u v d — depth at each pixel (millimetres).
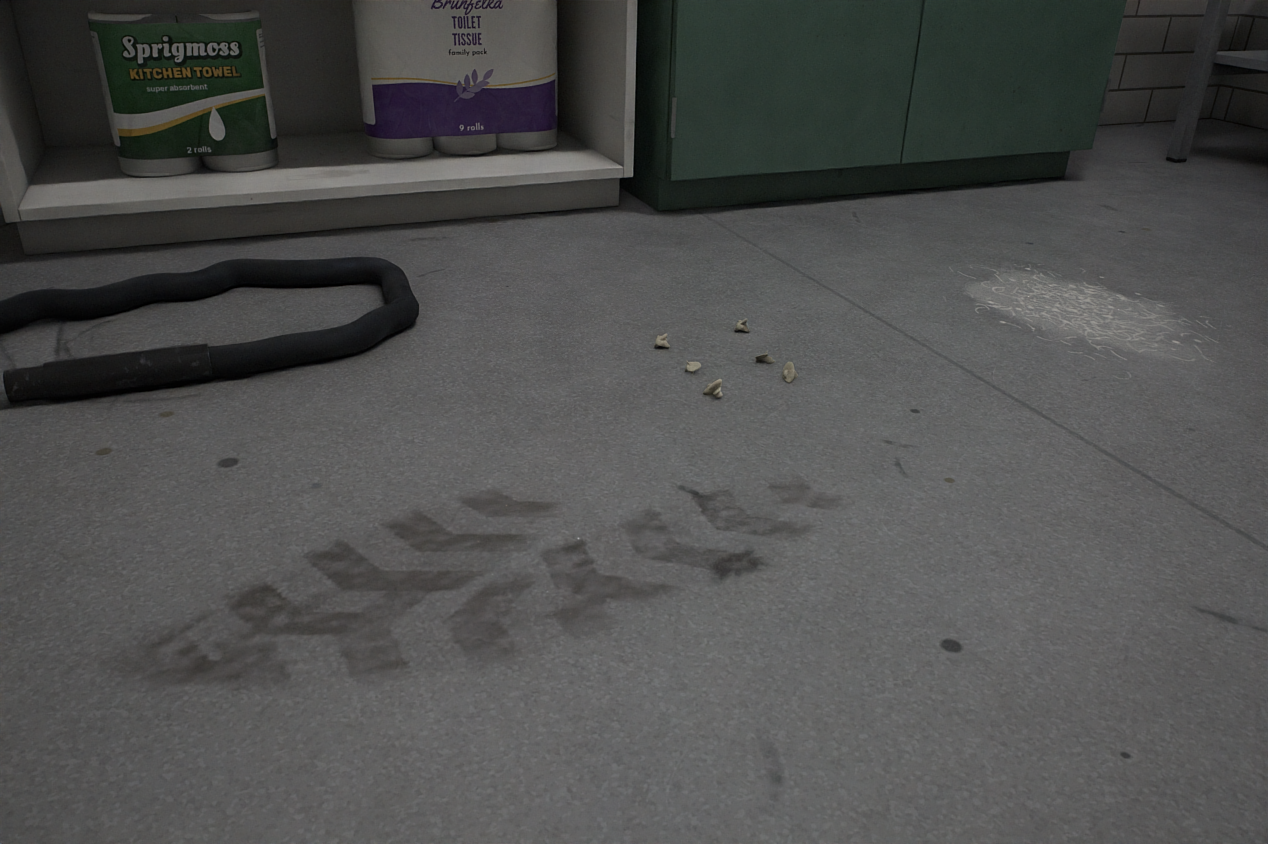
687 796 568
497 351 1129
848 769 589
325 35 1719
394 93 1572
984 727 623
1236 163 2140
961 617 721
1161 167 2085
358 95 1782
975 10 1682
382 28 1527
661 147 1608
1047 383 1091
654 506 844
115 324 1170
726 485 878
